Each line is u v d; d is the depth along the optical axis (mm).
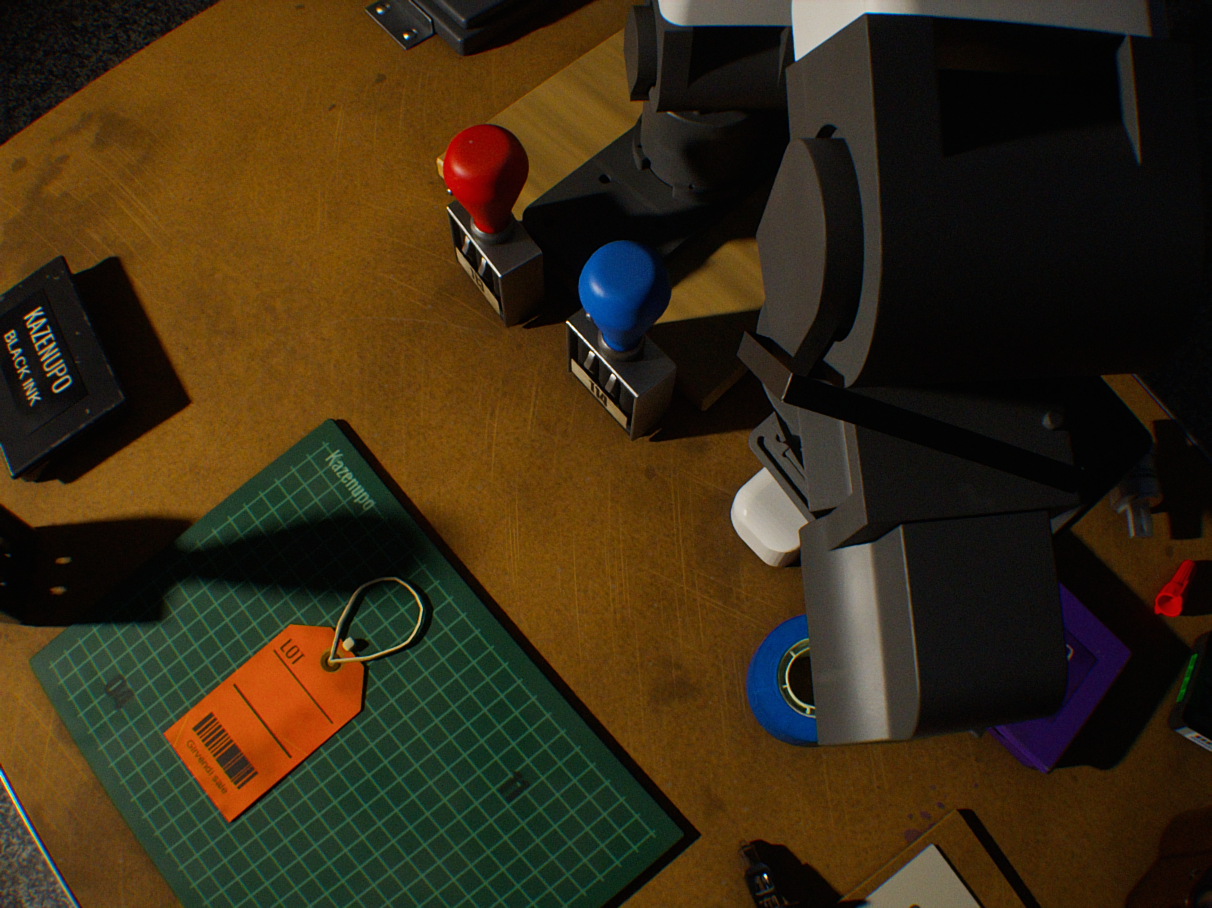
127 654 458
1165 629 469
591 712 456
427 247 549
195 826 428
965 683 197
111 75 604
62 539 484
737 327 514
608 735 453
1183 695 452
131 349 525
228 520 485
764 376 200
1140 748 446
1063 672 198
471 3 587
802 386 185
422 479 498
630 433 496
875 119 156
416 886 421
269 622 466
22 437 484
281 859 424
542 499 495
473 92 591
